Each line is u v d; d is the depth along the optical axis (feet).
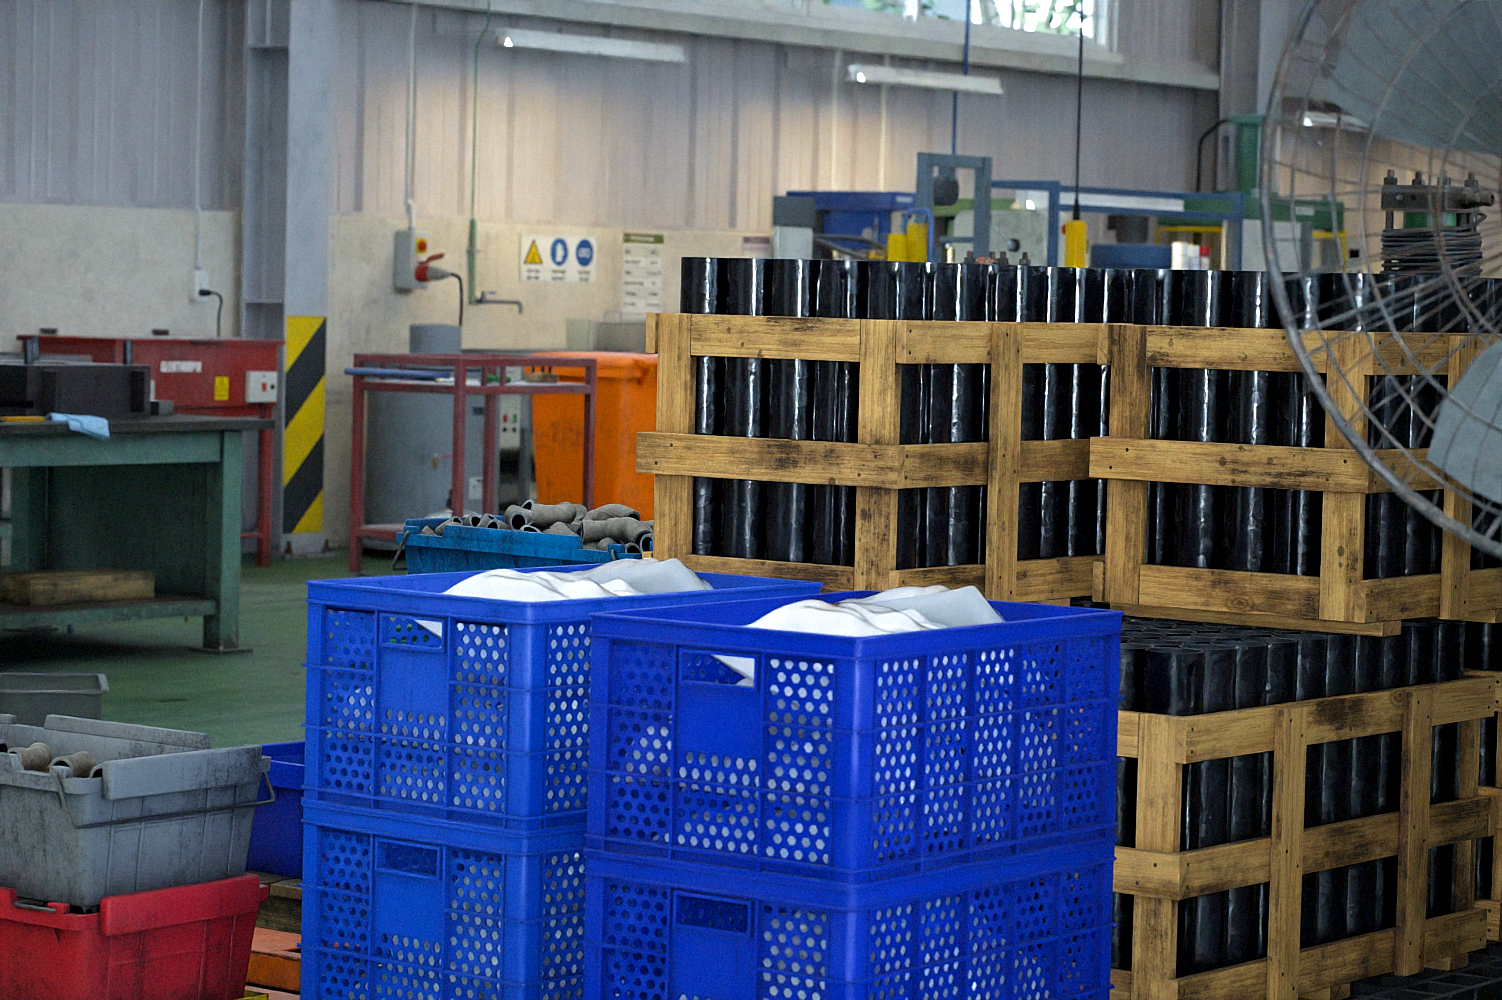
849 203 61.639
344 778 17.003
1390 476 12.045
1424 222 25.941
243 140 52.917
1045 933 16.254
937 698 15.505
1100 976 16.581
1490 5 11.626
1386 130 11.982
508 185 58.198
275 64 52.761
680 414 19.078
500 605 16.351
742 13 61.454
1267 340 18.765
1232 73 73.098
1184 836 17.562
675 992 15.622
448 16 56.852
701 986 15.534
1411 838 18.948
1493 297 19.669
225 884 17.799
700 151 61.721
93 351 48.740
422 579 17.636
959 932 15.723
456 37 57.013
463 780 16.544
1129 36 71.639
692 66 61.562
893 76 62.310
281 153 52.735
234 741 31.806
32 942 17.394
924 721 15.393
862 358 18.432
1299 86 75.296
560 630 16.483
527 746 16.294
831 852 15.115
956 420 18.912
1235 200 54.620
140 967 17.504
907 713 15.338
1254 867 17.888
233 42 53.244
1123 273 20.025
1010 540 19.012
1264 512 18.956
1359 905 18.898
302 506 52.672
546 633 16.334
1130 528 19.258
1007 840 15.979
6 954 17.509
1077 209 49.714
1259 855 17.918
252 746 17.907
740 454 18.796
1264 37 72.399
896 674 15.262
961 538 18.949
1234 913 18.009
